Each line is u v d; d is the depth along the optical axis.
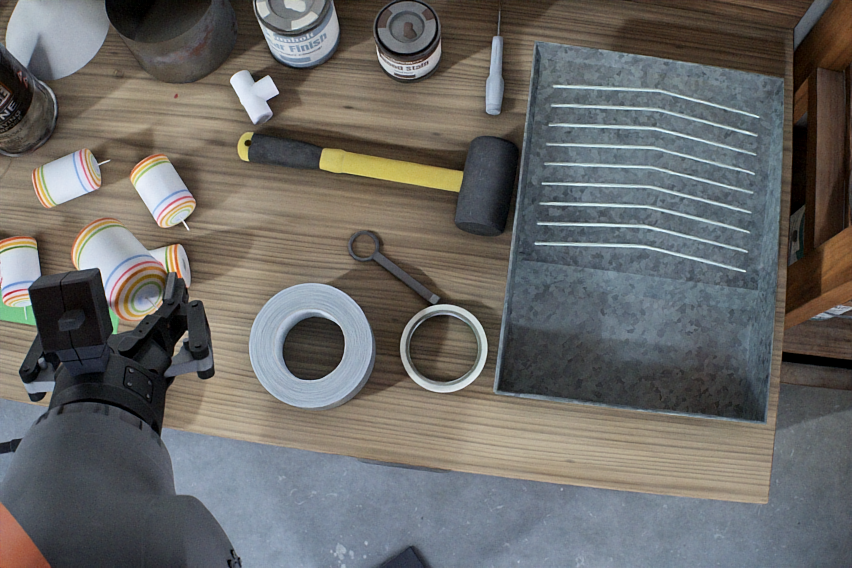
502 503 1.897
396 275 1.102
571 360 1.084
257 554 1.882
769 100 1.086
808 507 1.887
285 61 1.137
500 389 1.069
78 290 0.550
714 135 1.086
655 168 1.084
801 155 1.502
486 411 1.076
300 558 1.880
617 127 1.088
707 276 1.078
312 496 1.903
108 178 1.130
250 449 1.921
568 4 1.165
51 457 0.496
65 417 0.528
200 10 1.165
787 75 1.146
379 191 1.123
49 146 1.139
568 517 1.891
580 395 1.076
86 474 0.485
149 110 1.145
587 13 1.162
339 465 1.914
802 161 1.500
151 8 1.167
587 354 1.085
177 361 0.635
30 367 0.630
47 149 1.138
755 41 1.155
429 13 1.081
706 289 1.082
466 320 1.082
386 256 1.109
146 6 1.162
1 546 0.433
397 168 1.095
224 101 1.146
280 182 1.126
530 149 1.090
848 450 1.906
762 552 1.872
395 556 1.880
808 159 1.156
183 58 1.087
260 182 1.126
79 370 0.577
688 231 1.081
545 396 1.013
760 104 1.086
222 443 1.923
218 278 1.106
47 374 0.635
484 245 1.110
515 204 1.119
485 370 1.084
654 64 1.086
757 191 1.081
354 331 1.045
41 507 0.451
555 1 1.165
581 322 1.091
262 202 1.122
